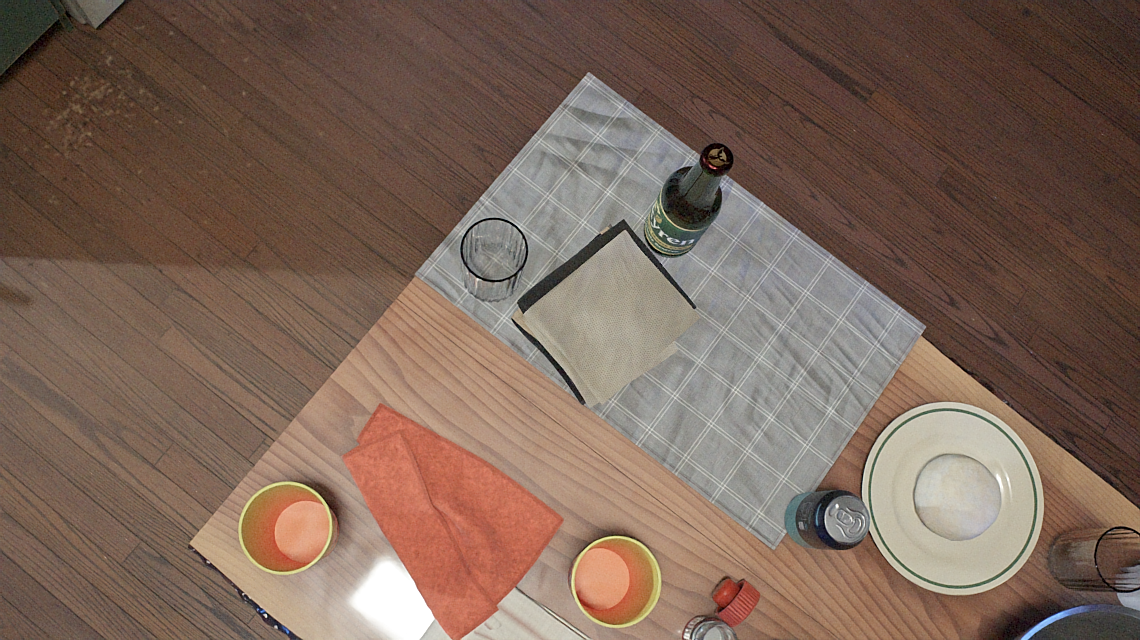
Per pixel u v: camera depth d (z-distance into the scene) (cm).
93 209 201.3
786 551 108.8
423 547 104.1
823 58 227.7
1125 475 214.0
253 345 199.9
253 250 203.2
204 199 204.4
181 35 211.6
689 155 117.6
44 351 194.1
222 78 210.5
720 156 93.0
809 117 224.0
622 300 111.4
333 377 107.4
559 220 114.0
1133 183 230.0
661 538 107.6
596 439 109.2
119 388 194.2
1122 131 232.8
